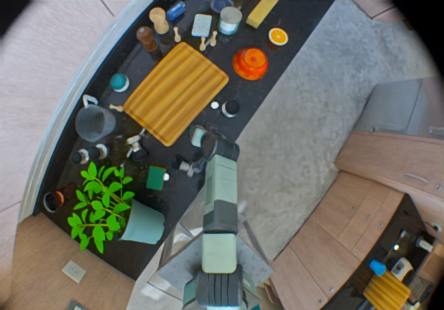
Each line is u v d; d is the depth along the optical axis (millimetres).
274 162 1787
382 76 1659
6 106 190
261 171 1796
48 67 233
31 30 151
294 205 1870
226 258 438
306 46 1596
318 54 1613
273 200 1850
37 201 777
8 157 248
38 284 543
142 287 1969
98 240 712
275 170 1800
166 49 758
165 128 803
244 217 1772
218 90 785
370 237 1104
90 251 907
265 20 746
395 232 990
